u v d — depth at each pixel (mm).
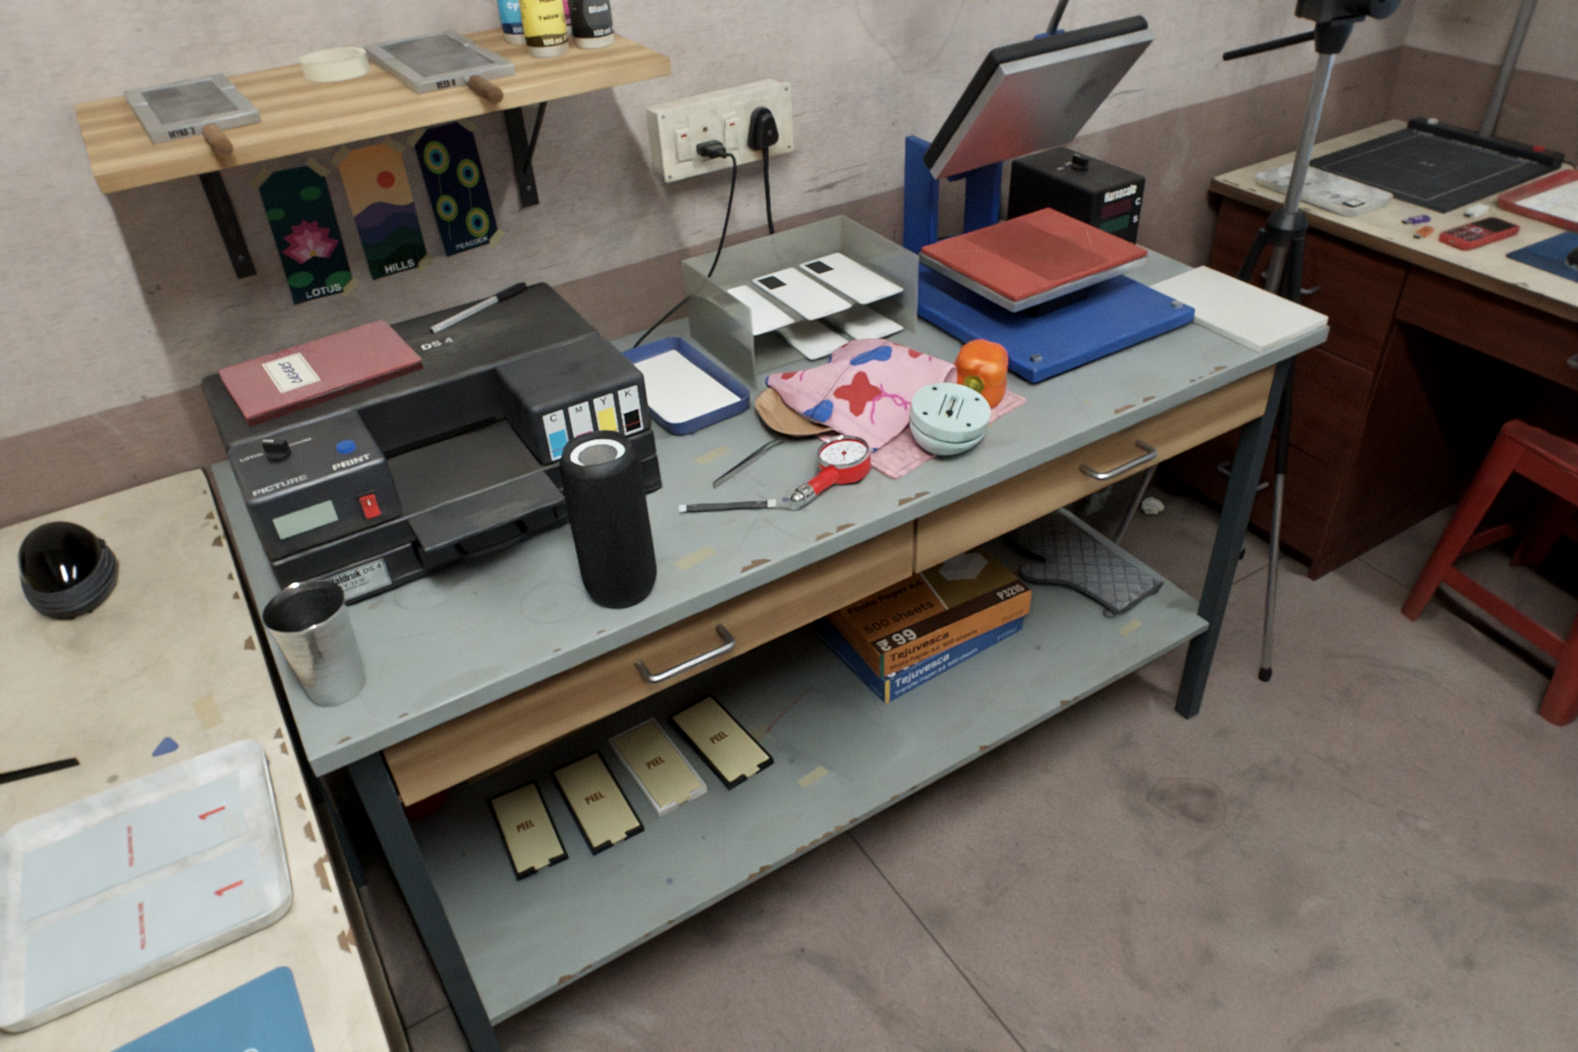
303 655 979
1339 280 1972
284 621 1010
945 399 1299
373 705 1027
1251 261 1780
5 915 852
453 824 1602
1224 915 1686
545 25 1162
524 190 1423
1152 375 1440
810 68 1561
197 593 1173
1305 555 2323
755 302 1520
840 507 1241
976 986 1614
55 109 1125
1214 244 2182
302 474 1058
